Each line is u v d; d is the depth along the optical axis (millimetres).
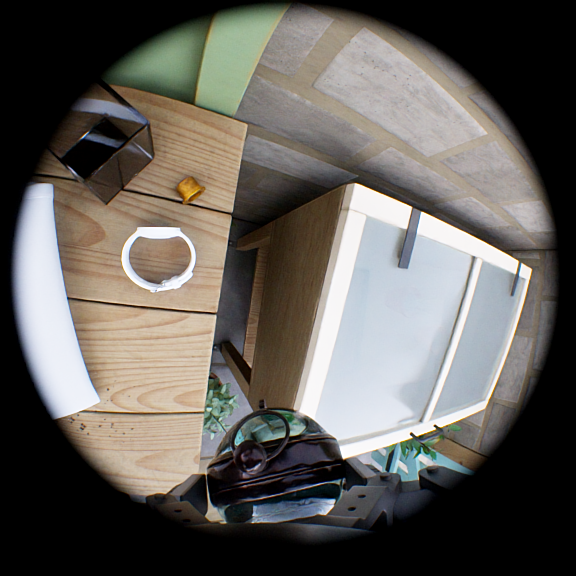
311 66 292
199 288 289
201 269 290
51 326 188
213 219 294
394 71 272
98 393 241
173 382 277
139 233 231
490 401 932
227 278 1155
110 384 247
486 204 597
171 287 256
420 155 452
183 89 291
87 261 238
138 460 257
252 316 982
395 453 1313
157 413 272
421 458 1877
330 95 337
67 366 200
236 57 209
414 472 1171
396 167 514
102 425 242
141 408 261
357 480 100
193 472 285
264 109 390
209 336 295
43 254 179
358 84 307
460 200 608
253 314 983
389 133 406
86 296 238
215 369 1137
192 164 282
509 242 853
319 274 448
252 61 213
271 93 350
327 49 261
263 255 997
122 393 253
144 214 262
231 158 302
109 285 248
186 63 245
